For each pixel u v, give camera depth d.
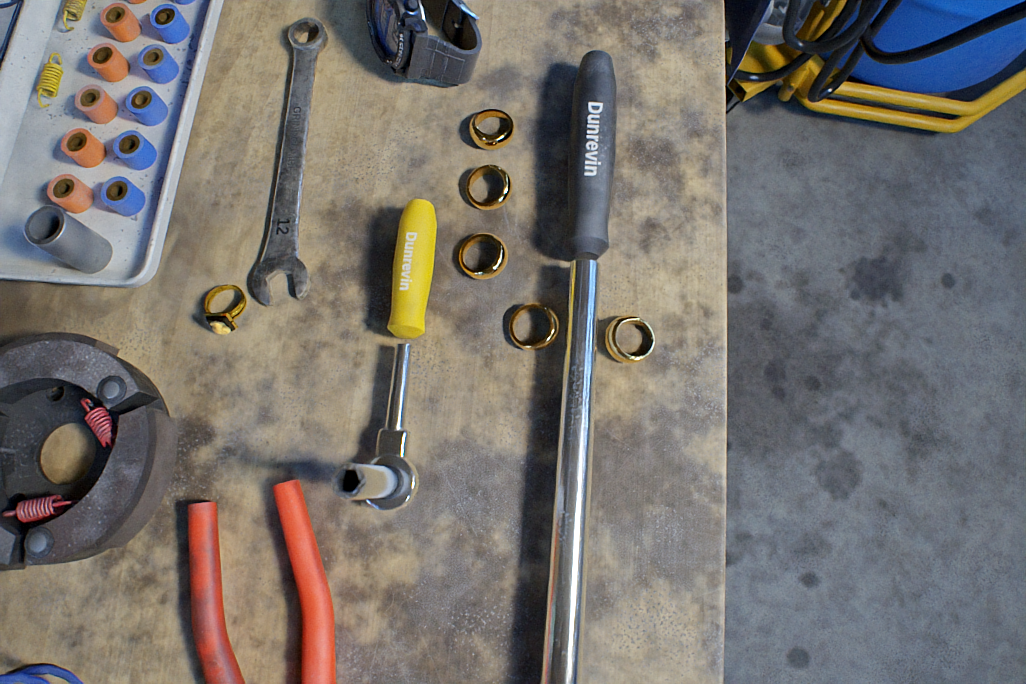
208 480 0.317
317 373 0.330
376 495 0.274
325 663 0.285
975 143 1.348
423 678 0.294
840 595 1.126
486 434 0.322
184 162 0.360
